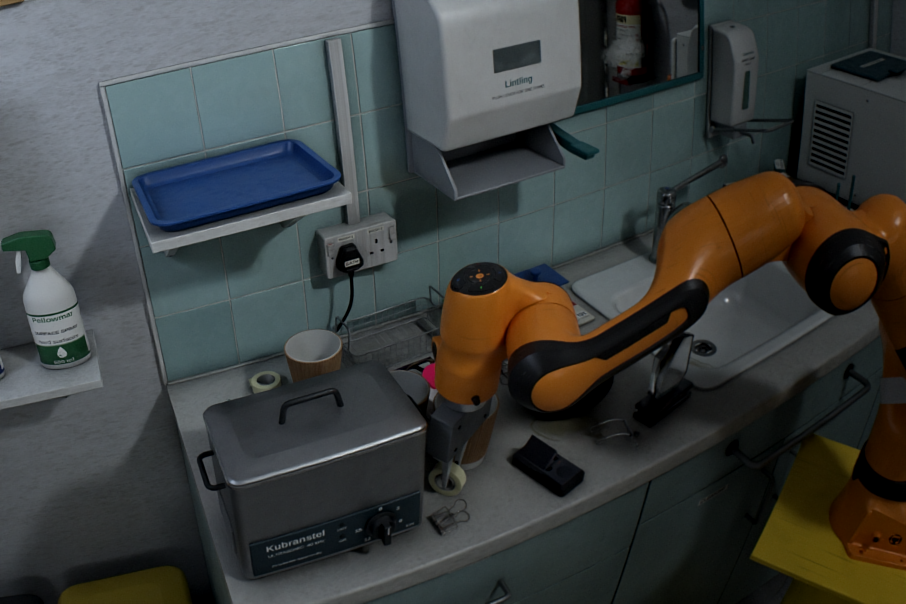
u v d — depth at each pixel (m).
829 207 0.623
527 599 0.986
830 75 1.270
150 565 1.603
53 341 1.256
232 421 0.972
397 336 1.399
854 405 1.016
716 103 1.355
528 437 1.045
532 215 1.415
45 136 1.270
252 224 1.087
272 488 0.874
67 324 1.250
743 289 1.280
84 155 1.287
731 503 1.017
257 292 1.394
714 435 0.903
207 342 1.414
